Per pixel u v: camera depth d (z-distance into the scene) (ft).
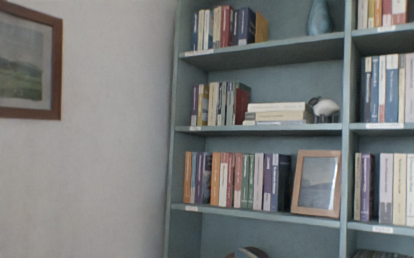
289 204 4.367
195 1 4.721
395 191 3.370
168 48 5.032
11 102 3.066
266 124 3.889
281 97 4.510
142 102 4.570
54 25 3.338
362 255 3.610
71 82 3.633
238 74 4.815
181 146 4.477
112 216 4.141
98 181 3.954
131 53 4.386
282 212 3.891
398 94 3.515
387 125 3.253
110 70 4.090
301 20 4.458
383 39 3.510
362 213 3.492
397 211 3.350
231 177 4.195
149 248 4.720
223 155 4.292
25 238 3.224
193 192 4.453
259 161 4.062
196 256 4.808
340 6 4.247
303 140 4.342
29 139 3.247
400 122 3.207
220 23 4.434
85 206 3.803
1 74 2.979
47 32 3.317
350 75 3.455
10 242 3.105
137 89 4.486
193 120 4.612
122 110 4.263
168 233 4.268
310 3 4.420
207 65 4.691
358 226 3.308
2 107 2.970
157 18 4.814
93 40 3.873
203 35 4.565
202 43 4.546
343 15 4.223
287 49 3.924
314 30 3.882
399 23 3.474
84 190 3.789
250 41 4.411
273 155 4.010
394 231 3.168
